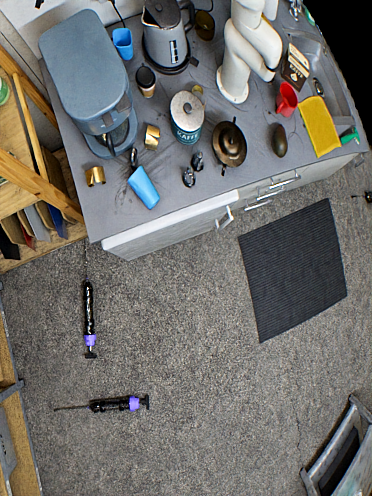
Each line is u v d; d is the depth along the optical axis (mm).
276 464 1518
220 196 954
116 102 753
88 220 1124
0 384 2216
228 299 1651
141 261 1876
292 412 1464
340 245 1208
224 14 787
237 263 1609
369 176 866
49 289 2146
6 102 1137
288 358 1476
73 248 2056
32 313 2210
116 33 931
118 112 757
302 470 1392
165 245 1675
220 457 1708
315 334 1367
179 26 737
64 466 2181
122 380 1975
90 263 2016
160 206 1009
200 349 1748
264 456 1563
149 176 1016
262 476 1567
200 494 1772
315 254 1332
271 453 1538
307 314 1391
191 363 1778
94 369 2051
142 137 1012
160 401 1875
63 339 2128
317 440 1352
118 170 1061
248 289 1588
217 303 1685
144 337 1899
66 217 1769
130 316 1929
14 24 943
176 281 1790
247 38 516
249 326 1598
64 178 1944
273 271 1498
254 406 1598
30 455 2155
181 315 1790
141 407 1931
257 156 829
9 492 1840
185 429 1810
